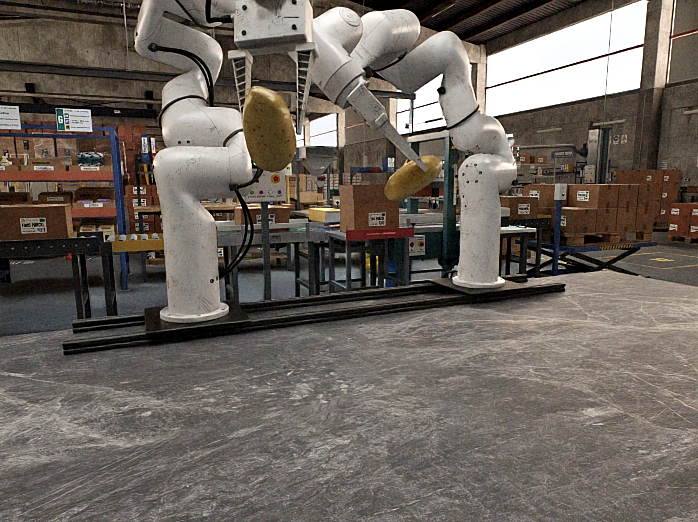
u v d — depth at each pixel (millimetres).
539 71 19572
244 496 431
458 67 1128
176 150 858
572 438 526
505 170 1149
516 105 20889
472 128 1132
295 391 648
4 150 22782
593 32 17163
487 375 698
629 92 15980
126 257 6269
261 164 616
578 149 17959
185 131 906
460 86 1141
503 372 709
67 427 556
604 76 16884
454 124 1142
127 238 3941
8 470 473
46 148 22730
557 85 18788
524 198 5040
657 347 812
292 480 454
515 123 20810
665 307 1068
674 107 14614
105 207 5162
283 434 538
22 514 410
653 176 11329
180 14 904
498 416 576
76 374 710
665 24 14536
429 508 414
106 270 3471
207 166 860
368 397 629
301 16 607
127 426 557
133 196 8409
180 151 857
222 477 460
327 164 6847
